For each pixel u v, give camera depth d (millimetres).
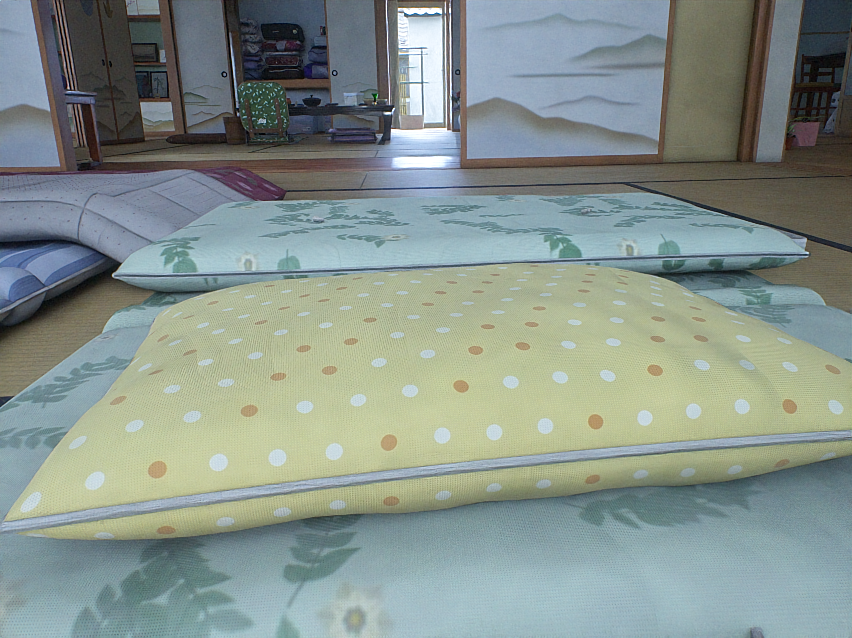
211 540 345
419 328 385
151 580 318
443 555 324
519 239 802
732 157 3386
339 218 1010
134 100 7825
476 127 3249
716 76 3275
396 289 459
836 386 364
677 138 3347
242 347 379
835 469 399
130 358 598
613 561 317
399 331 383
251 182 2026
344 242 810
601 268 530
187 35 9233
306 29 10117
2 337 853
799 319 669
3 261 957
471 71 3177
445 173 3064
